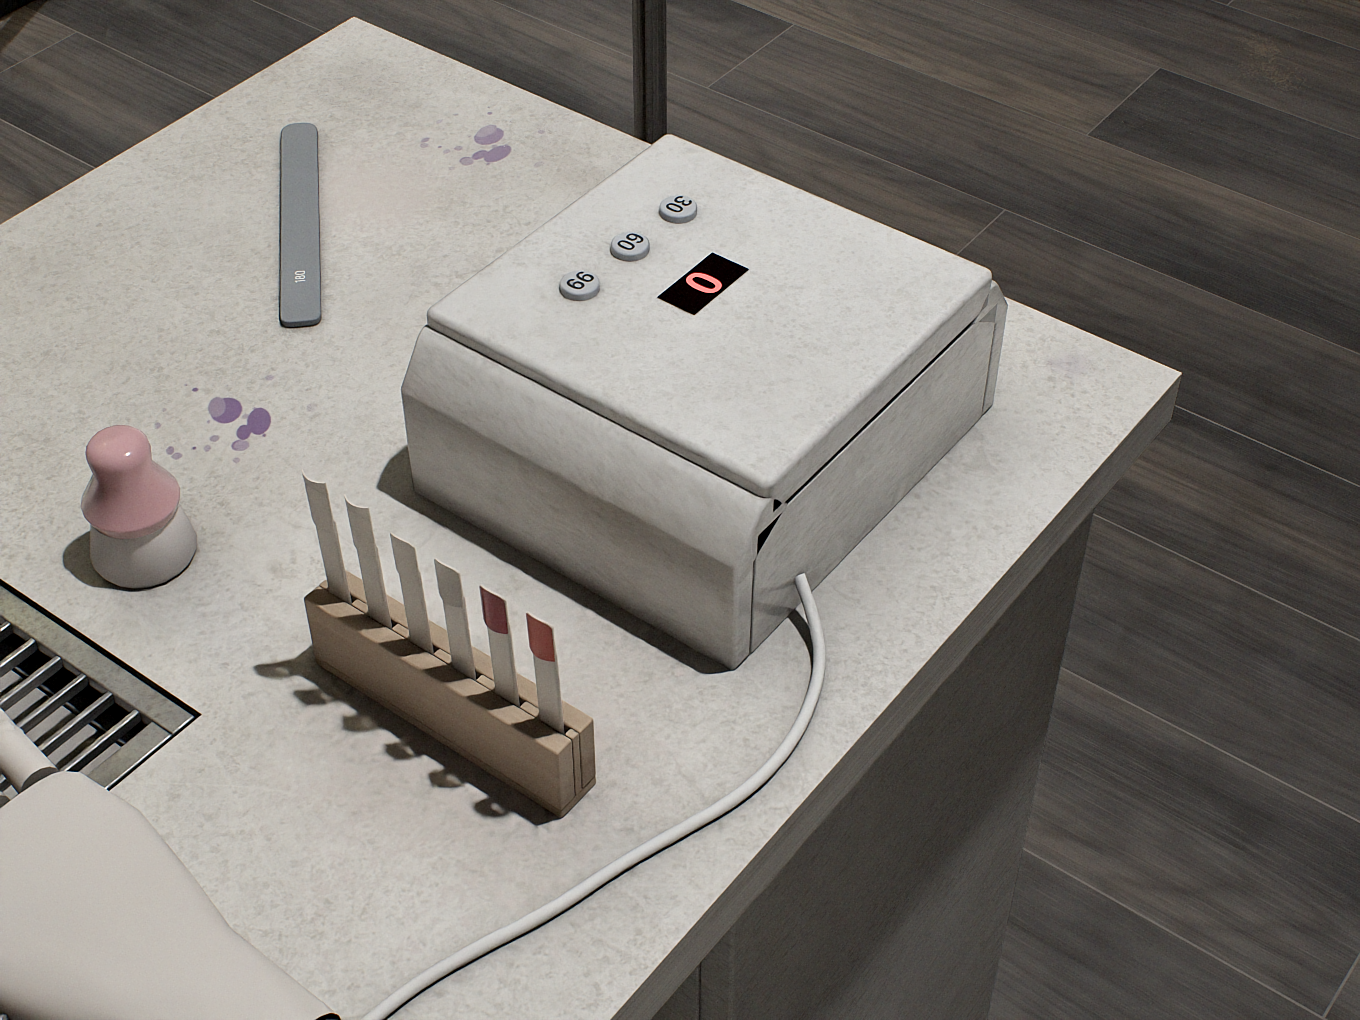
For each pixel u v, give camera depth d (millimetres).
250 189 1049
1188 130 2456
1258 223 2314
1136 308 2198
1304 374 2116
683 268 848
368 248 1012
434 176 1058
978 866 1144
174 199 1042
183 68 2556
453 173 1060
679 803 756
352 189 1049
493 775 764
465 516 866
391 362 946
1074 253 2271
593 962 704
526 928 710
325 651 794
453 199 1043
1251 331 2168
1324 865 1654
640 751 774
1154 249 2277
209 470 891
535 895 725
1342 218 2321
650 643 815
